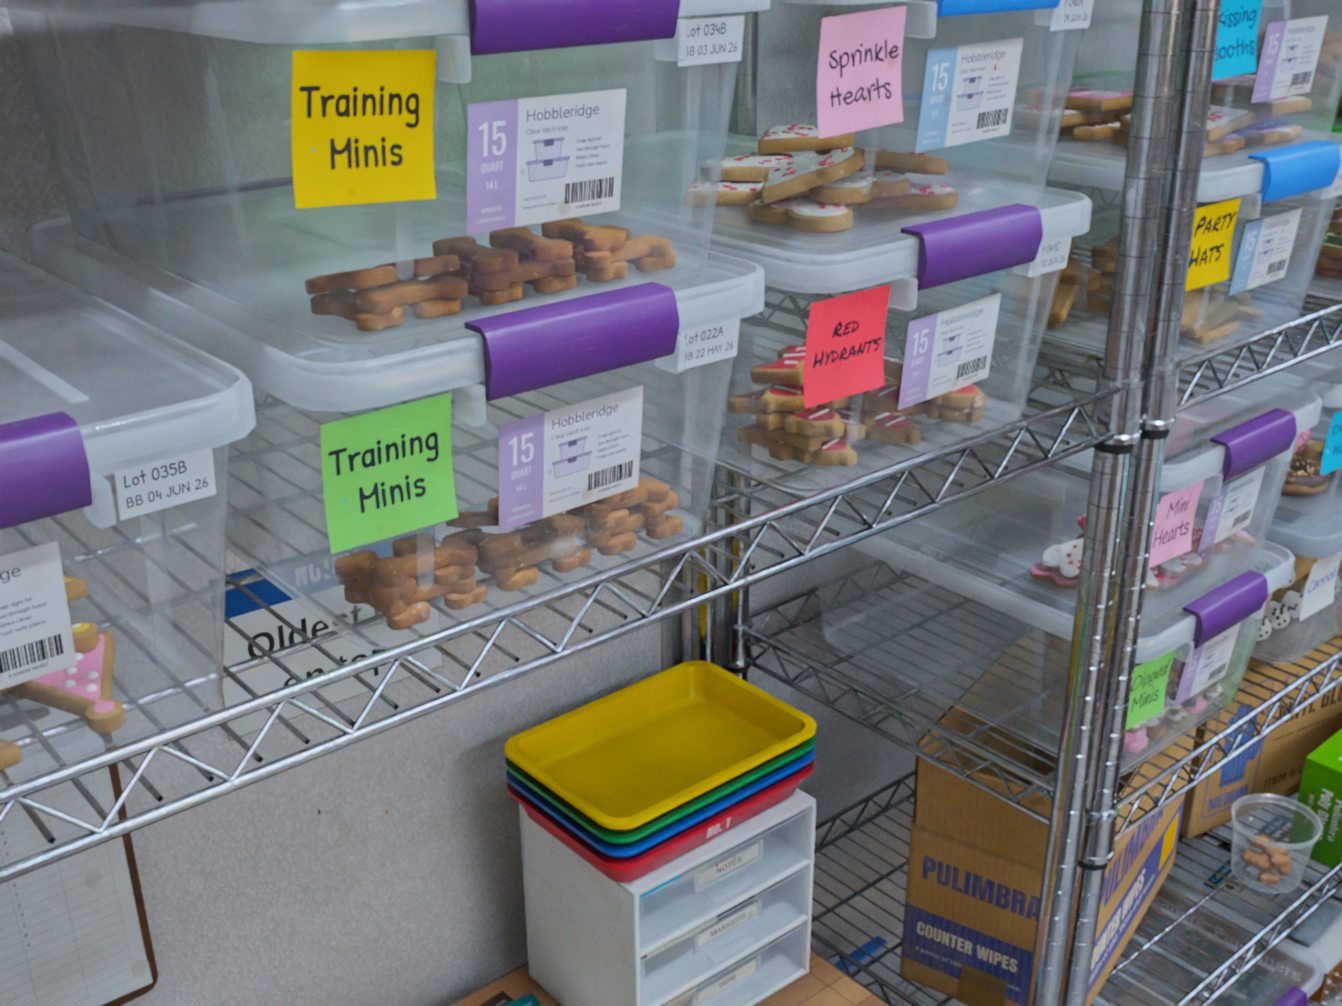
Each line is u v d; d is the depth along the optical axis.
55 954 1.066
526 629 0.678
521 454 0.683
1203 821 1.665
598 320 0.665
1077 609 1.041
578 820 1.175
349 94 0.567
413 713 0.648
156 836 1.122
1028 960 1.357
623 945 1.216
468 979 1.399
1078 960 1.192
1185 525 1.140
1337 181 1.140
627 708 1.333
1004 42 0.822
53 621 0.557
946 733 1.254
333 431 0.607
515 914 1.415
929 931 1.415
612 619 1.382
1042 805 1.285
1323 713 1.712
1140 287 0.937
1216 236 1.041
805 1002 1.342
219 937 1.190
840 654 1.638
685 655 1.466
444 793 1.307
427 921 1.340
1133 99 0.903
